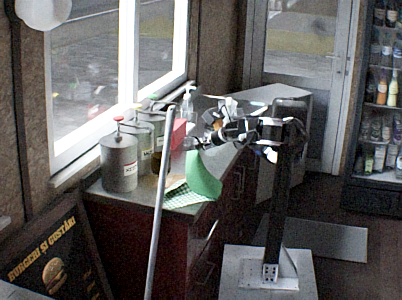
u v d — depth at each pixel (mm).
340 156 4131
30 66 1478
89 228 1817
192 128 2515
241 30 4080
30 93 1499
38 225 1538
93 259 1823
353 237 3213
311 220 3450
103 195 1810
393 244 3128
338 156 4137
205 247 2041
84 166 1910
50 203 1683
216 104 2937
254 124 1541
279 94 3711
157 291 1872
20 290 1191
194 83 3155
